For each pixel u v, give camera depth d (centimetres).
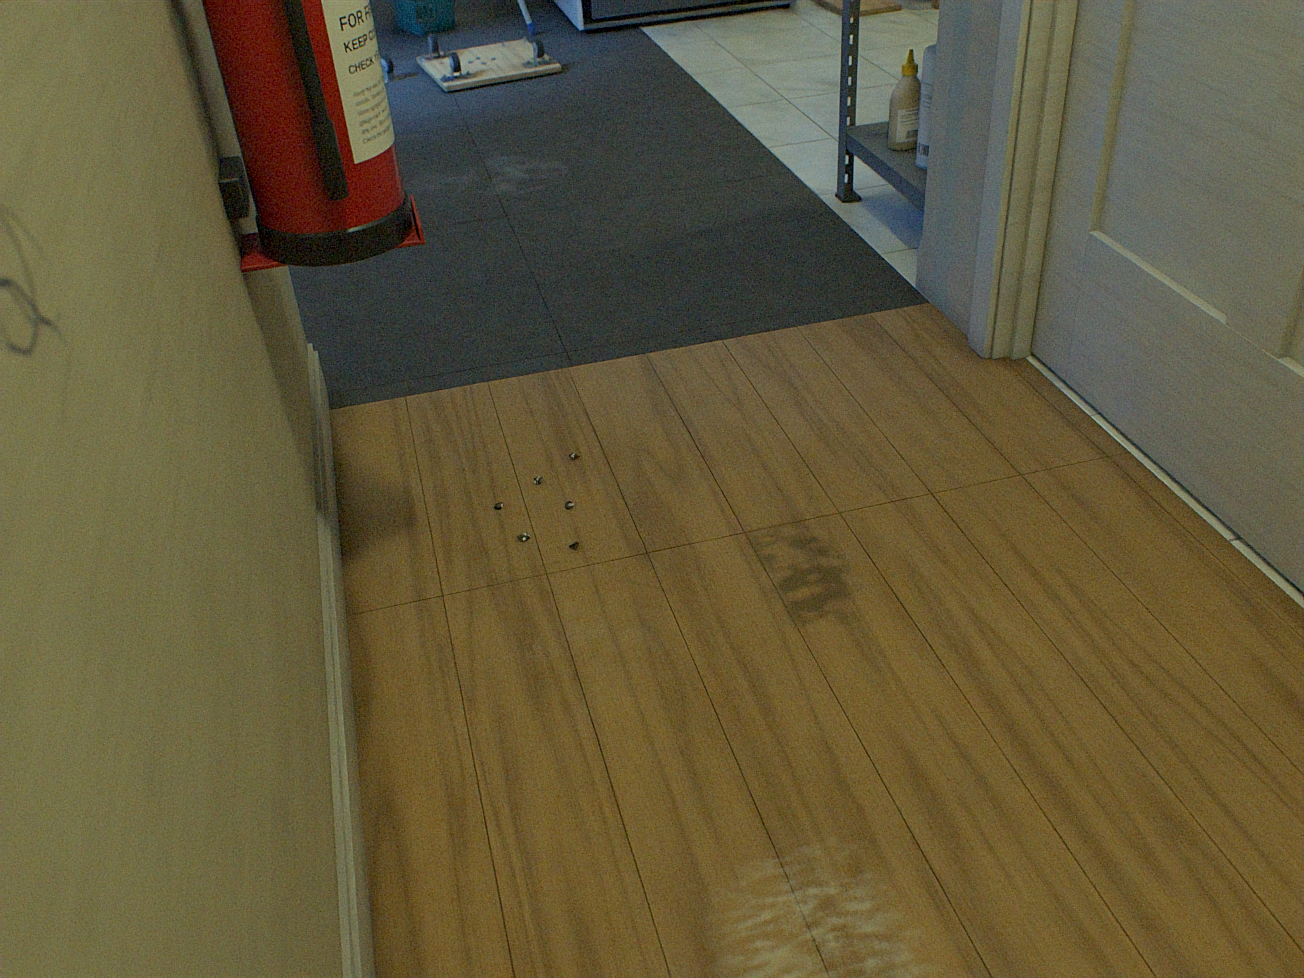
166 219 81.9
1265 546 139.4
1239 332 136.7
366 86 110.8
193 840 56.1
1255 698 123.2
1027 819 112.5
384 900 109.3
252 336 116.3
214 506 78.4
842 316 197.8
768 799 116.2
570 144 275.2
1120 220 156.7
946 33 177.3
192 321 84.1
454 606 142.8
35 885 36.4
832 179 247.9
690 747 122.3
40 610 41.7
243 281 117.9
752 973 101.1
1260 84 127.9
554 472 165.0
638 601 141.6
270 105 107.9
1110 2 147.7
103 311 59.1
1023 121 162.5
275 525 105.9
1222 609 134.5
